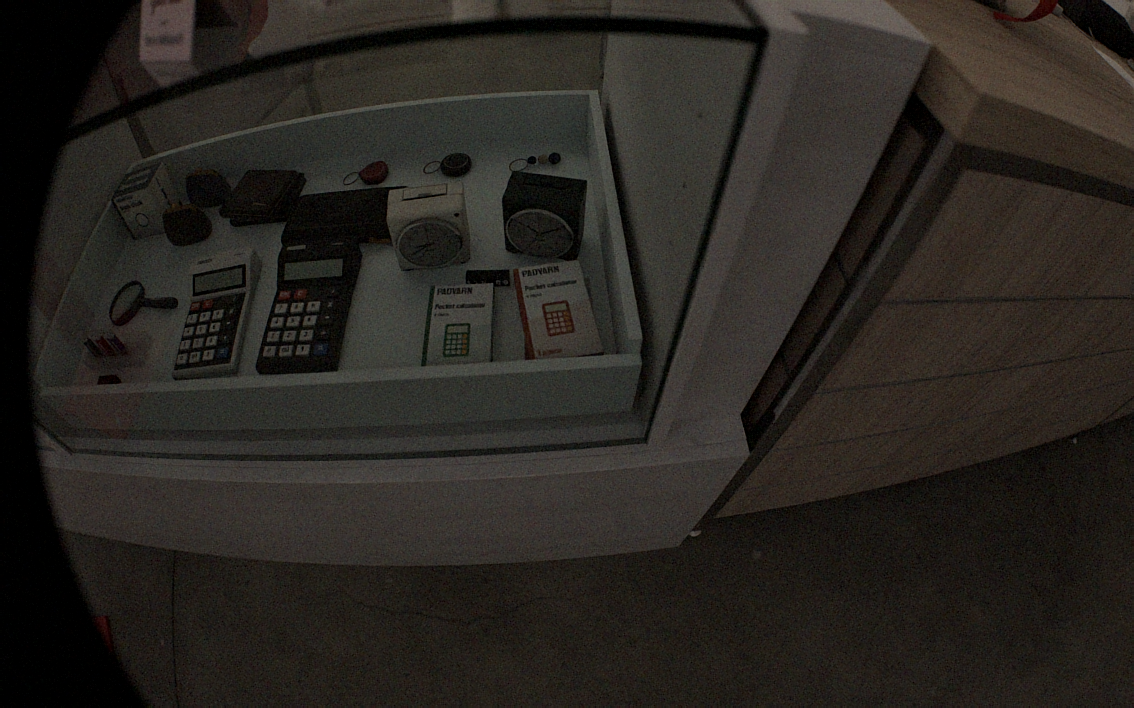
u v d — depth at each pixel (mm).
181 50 186
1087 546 1090
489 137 798
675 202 441
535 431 622
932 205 348
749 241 407
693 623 945
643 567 997
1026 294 479
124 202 551
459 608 902
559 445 615
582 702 836
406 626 863
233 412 504
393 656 824
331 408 529
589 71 1924
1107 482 1210
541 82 1847
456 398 550
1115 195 357
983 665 913
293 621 813
